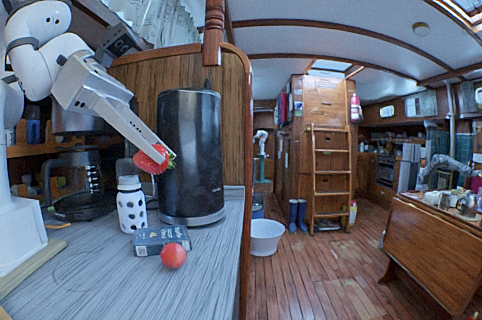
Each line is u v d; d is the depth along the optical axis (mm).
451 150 1270
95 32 466
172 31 767
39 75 154
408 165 1401
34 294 113
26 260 152
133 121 249
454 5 340
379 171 2959
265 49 1584
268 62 1905
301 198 2424
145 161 208
